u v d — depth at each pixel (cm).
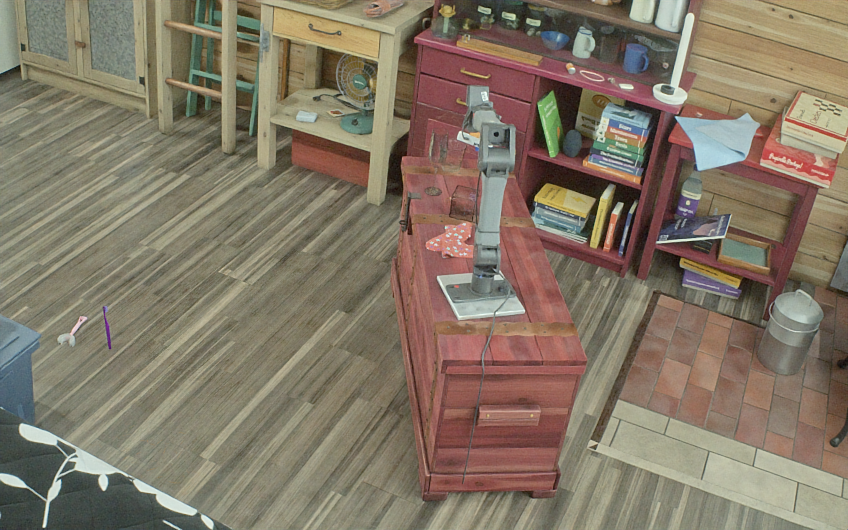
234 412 281.8
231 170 408.9
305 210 386.6
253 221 375.1
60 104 449.5
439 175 312.6
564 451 282.9
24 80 470.4
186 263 345.3
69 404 275.4
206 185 395.6
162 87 416.7
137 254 346.8
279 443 273.0
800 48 337.1
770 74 346.3
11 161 396.6
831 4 323.8
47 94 458.1
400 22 355.5
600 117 372.0
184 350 303.4
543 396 244.4
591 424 294.4
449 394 240.1
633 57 344.1
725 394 311.7
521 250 278.2
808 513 267.1
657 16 329.7
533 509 261.6
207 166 409.8
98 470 178.5
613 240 373.5
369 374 303.9
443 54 355.8
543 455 257.0
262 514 249.4
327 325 323.3
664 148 366.0
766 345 324.7
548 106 355.5
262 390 291.6
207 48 442.5
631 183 349.1
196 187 393.3
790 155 317.2
